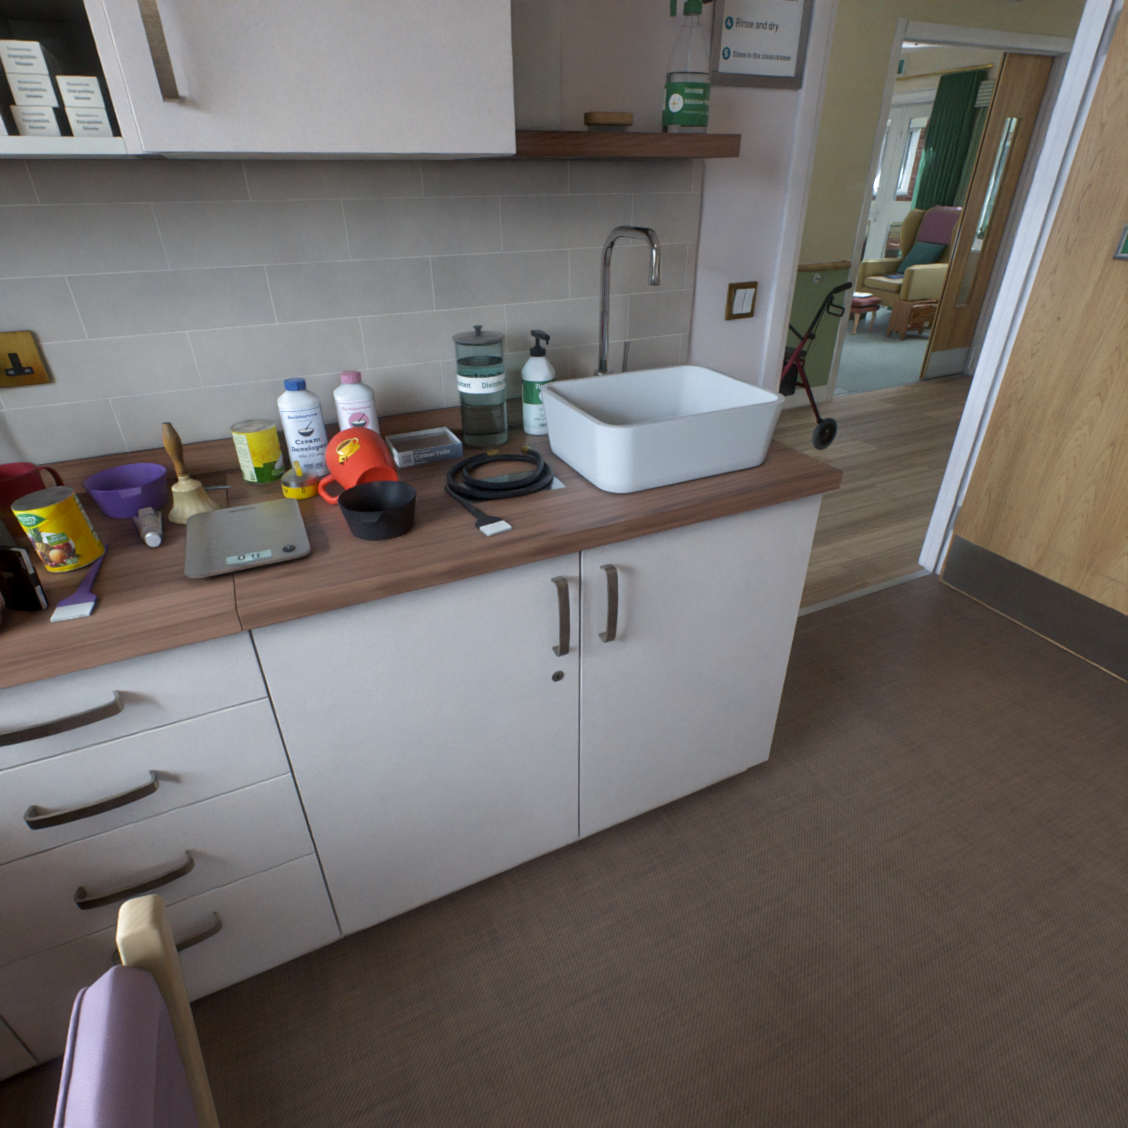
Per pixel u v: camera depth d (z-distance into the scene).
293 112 0.870
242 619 0.892
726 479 1.244
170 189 1.079
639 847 1.594
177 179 1.077
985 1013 1.274
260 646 0.953
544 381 1.403
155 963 0.524
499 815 1.345
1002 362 2.259
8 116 0.804
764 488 1.207
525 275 1.387
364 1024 1.265
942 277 6.502
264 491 1.211
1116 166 1.819
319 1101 1.160
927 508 3.195
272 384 1.274
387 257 1.260
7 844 0.925
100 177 1.036
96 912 1.038
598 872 1.538
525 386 1.418
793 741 1.889
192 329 1.179
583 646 1.230
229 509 1.104
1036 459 2.179
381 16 0.864
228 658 0.941
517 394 1.500
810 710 1.997
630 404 1.437
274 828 1.113
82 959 1.067
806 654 2.230
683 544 1.222
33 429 1.145
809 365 4.496
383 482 1.106
